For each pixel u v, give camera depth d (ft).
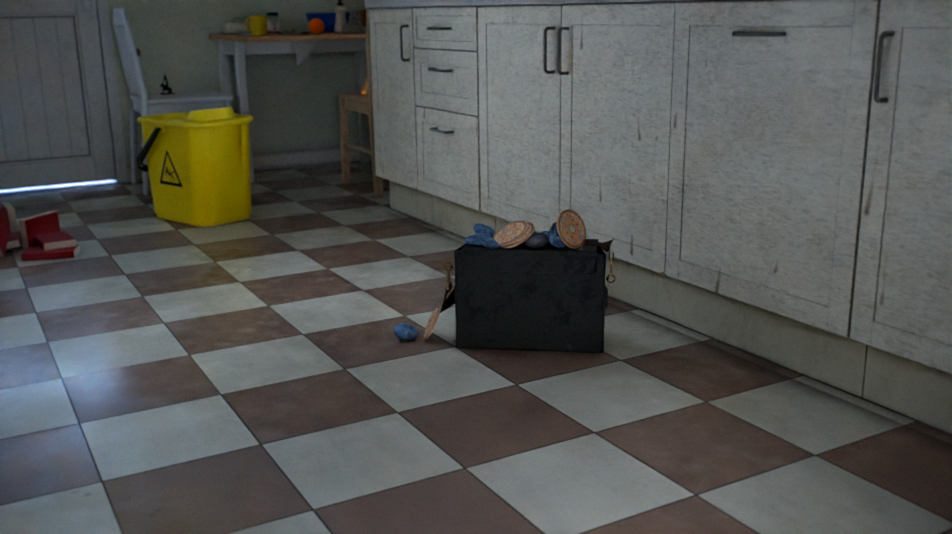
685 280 8.115
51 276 10.506
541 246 7.792
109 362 7.874
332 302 9.413
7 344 8.343
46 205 14.463
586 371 7.525
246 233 12.424
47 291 9.935
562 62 9.256
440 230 12.431
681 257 8.133
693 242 7.974
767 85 7.027
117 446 6.336
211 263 10.954
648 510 5.430
